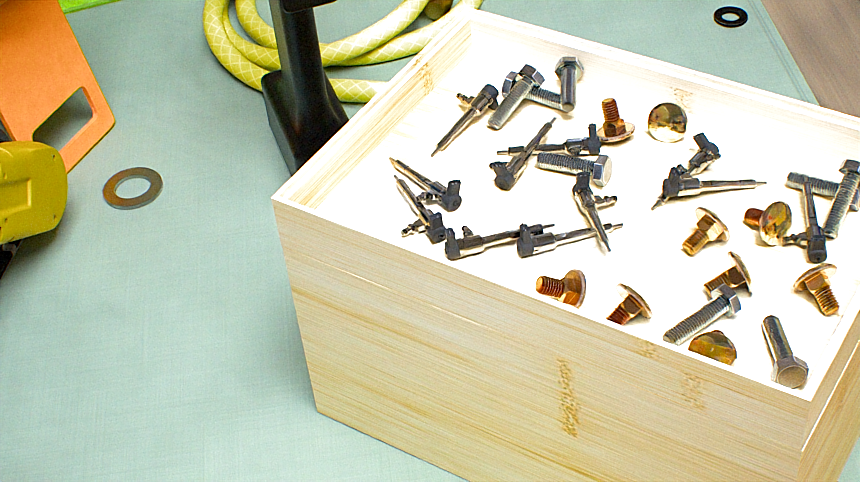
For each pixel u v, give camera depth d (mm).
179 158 872
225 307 768
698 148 641
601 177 618
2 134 803
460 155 651
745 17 936
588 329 538
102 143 891
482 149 653
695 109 657
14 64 820
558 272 587
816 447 543
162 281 788
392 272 588
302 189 614
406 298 594
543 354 565
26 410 721
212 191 845
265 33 946
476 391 610
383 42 917
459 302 574
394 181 640
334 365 665
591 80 682
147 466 687
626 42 929
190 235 816
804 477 542
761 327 554
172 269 795
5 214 733
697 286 574
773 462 527
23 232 756
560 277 584
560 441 599
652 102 669
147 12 1006
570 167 628
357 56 923
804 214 602
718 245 591
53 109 852
